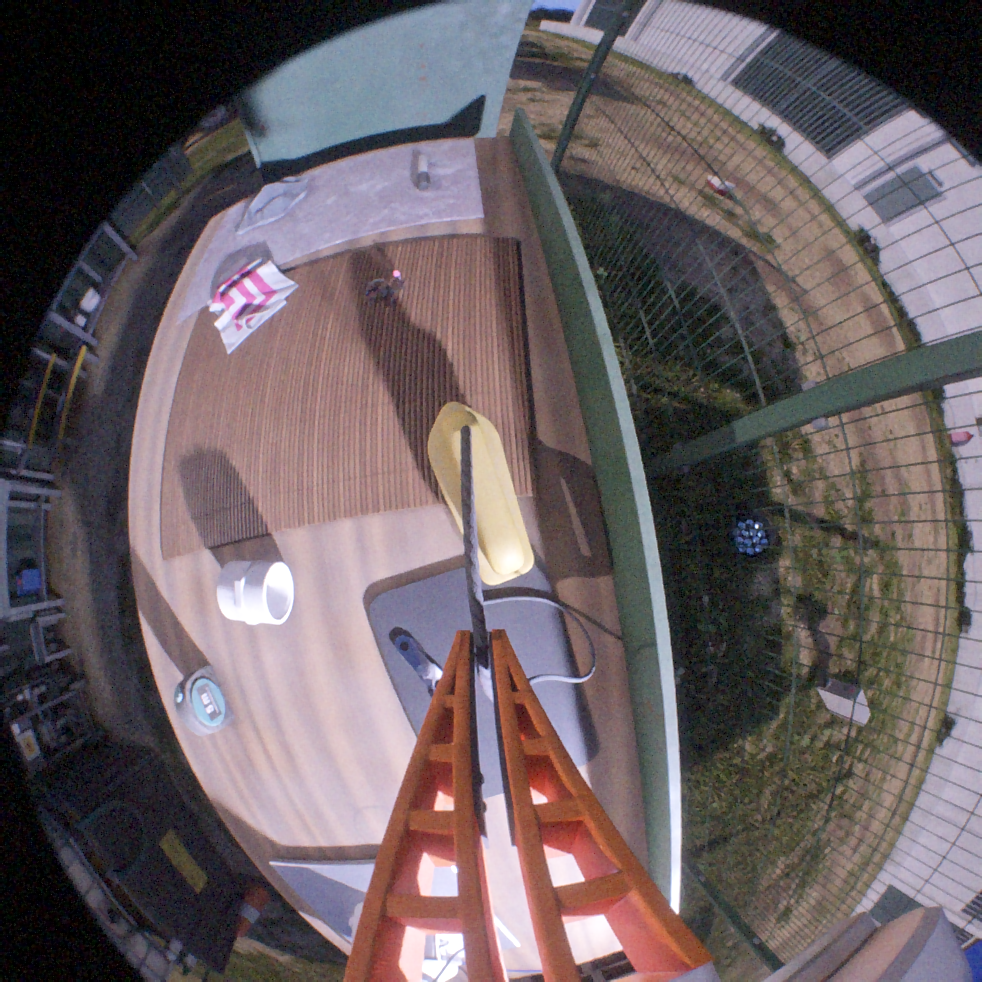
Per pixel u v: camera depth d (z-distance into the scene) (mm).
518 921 351
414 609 294
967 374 173
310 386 245
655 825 347
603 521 336
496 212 275
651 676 297
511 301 293
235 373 210
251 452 232
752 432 690
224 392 208
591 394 290
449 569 304
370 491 275
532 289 301
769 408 615
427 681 295
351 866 268
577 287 249
